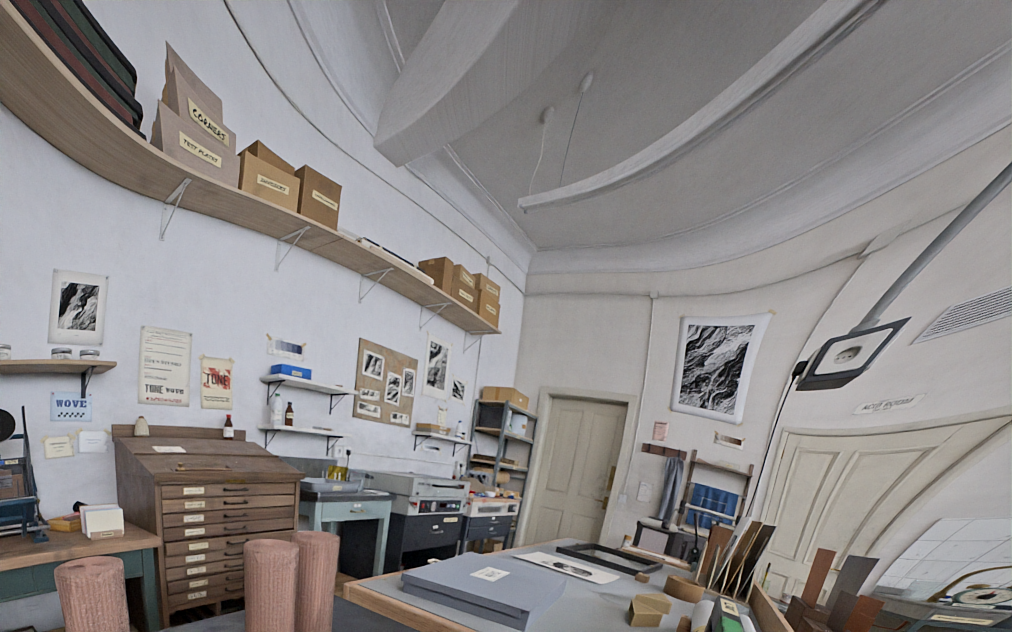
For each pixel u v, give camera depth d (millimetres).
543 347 4082
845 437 2386
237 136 1546
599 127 1971
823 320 2336
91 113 1064
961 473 2155
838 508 2505
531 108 1910
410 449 3586
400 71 1799
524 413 4086
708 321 2789
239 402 2323
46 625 1995
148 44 1266
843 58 1858
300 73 1619
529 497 4778
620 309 3337
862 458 2358
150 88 1294
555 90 1835
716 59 1780
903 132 2105
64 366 1465
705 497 3302
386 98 1889
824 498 2554
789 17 1729
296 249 2111
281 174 1554
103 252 1447
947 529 2214
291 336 2371
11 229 1182
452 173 2457
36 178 1175
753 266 2486
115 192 1345
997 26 1910
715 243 2559
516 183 2474
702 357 2946
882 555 2393
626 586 1019
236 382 2257
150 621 1761
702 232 2541
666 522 1747
